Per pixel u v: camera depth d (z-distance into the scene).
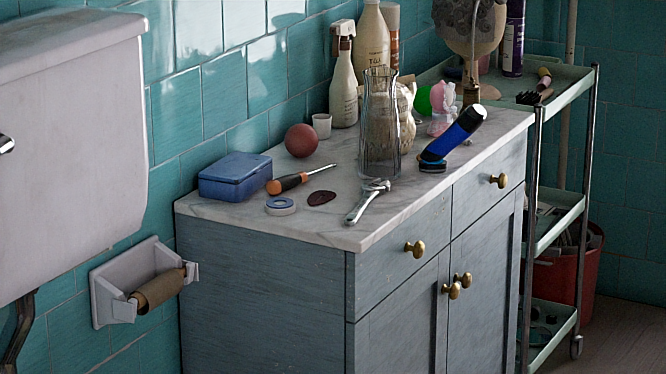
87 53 1.789
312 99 2.750
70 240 1.843
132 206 1.959
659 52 3.538
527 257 2.984
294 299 2.277
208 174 2.339
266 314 2.319
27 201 1.742
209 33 2.365
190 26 2.309
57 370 2.145
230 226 2.296
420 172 2.476
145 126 1.949
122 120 1.895
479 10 2.909
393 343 2.413
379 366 2.374
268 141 2.622
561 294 3.568
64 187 1.805
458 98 2.963
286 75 2.637
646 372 3.415
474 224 2.653
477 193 2.637
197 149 2.397
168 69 2.274
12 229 1.726
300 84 2.693
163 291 2.216
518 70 3.197
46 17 1.873
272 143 2.635
